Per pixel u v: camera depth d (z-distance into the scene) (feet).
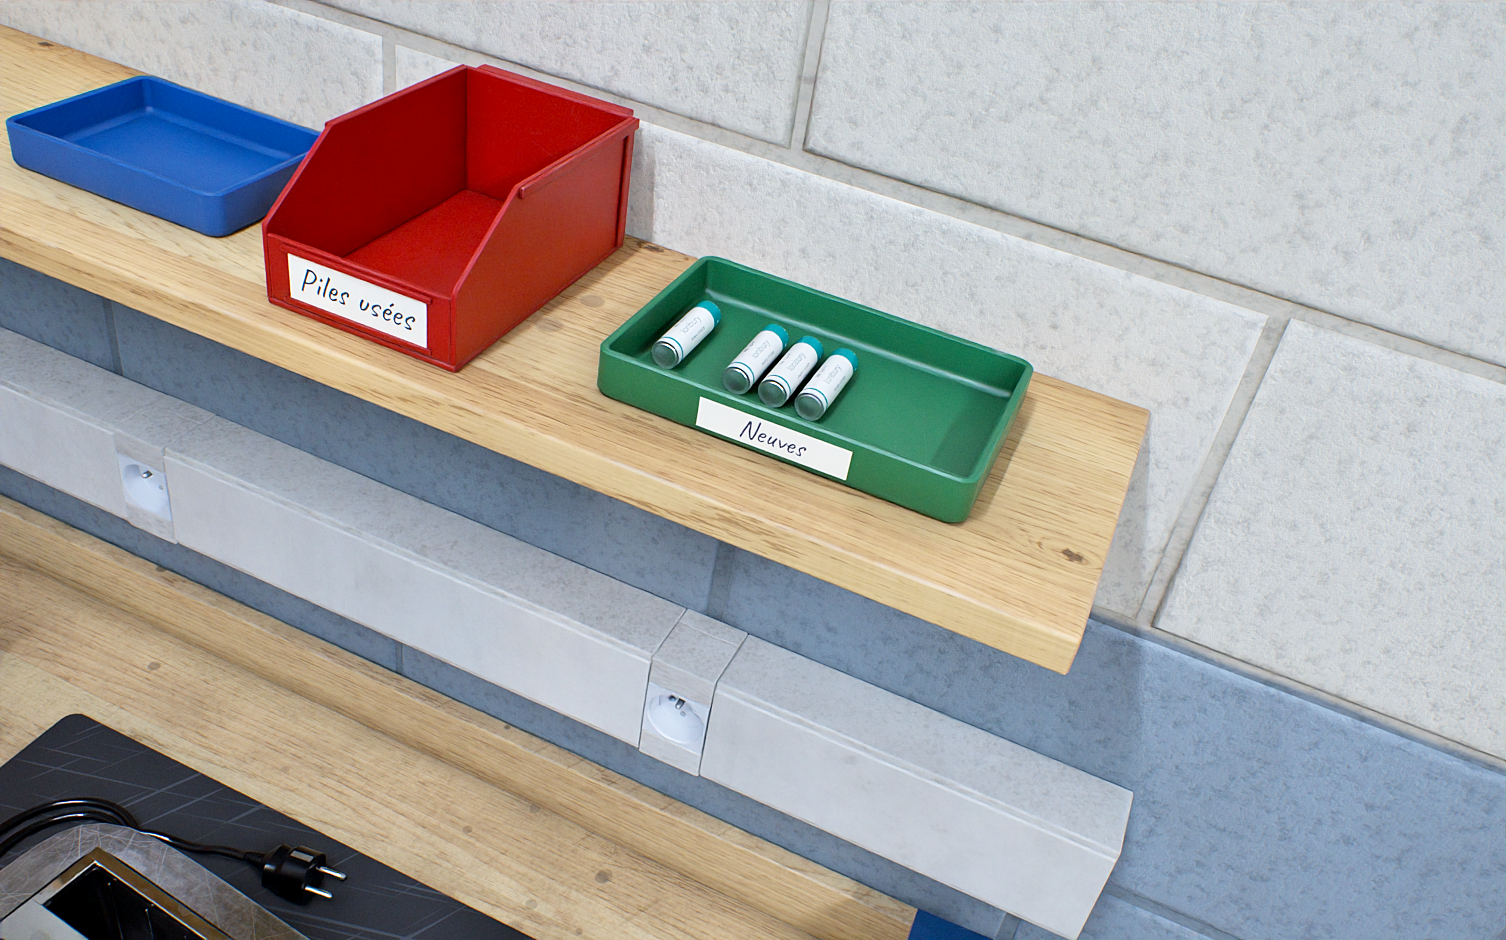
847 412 1.932
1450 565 2.046
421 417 1.868
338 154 1.979
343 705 3.384
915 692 2.648
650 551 2.743
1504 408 1.892
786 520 1.712
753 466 1.802
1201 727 2.405
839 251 2.200
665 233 2.323
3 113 2.357
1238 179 1.881
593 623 2.695
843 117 2.076
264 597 3.403
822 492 1.777
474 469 2.831
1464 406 1.913
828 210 2.170
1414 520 2.033
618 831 3.180
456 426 1.849
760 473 1.791
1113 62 1.868
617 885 3.115
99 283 2.005
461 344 1.864
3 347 3.178
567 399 1.869
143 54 2.608
